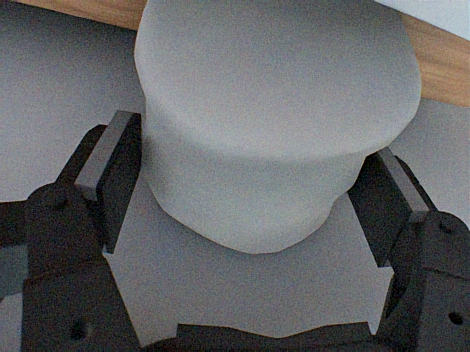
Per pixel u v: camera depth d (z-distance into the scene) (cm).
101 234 6.7
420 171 16.7
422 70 14.7
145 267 9.3
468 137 20.3
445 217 7.3
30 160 10.3
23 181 9.6
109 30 17.3
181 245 10.3
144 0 12.1
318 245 12.0
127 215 10.4
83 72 14.5
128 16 12.5
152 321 8.1
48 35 15.3
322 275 11.0
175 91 6.0
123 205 8.2
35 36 14.9
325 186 8.3
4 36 14.1
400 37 9.4
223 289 9.6
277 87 6.5
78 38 16.0
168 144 7.8
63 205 5.4
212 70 6.4
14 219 5.3
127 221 10.3
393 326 5.5
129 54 16.4
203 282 9.6
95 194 6.4
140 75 6.4
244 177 7.1
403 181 9.0
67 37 15.7
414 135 18.8
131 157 9.0
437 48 14.1
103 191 6.4
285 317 9.4
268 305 9.6
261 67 6.7
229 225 8.8
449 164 17.7
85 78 14.2
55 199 5.4
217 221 8.9
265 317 9.3
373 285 11.2
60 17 16.6
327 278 11.0
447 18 6.0
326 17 8.7
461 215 15.0
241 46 7.0
